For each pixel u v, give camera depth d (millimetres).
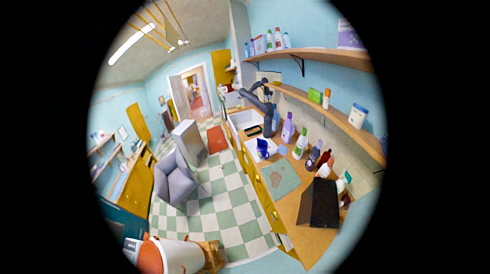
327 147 460
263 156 711
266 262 329
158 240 177
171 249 191
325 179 298
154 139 2485
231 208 1205
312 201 255
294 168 604
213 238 810
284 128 778
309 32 218
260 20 537
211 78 2899
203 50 2161
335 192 209
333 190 224
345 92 195
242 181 1557
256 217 1036
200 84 4439
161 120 2858
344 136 273
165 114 2726
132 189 659
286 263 198
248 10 537
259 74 1225
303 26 222
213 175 1721
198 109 5031
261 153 690
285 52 399
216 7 489
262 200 738
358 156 155
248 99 911
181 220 973
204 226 959
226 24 1086
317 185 299
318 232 187
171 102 2443
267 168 661
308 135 690
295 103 762
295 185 496
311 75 436
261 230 859
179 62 2054
